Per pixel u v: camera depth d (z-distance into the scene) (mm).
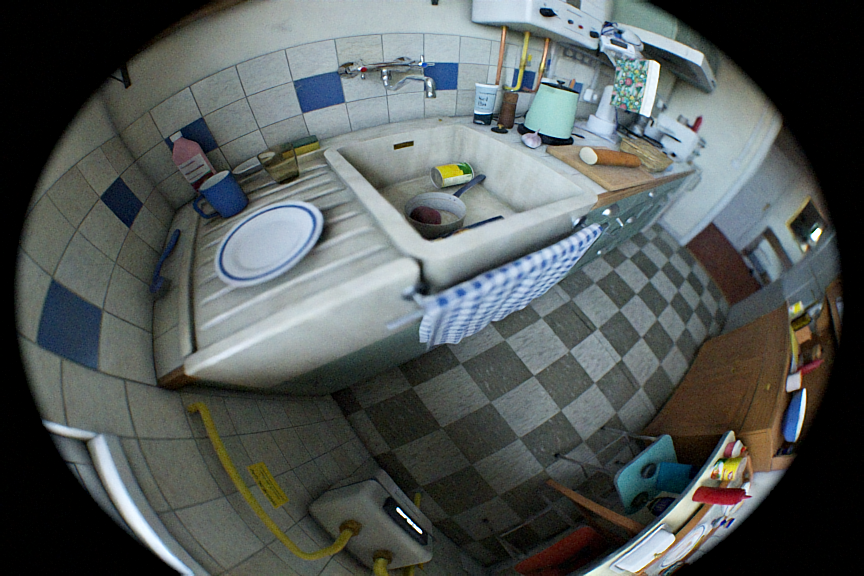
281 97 352
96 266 139
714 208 1029
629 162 452
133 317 213
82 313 97
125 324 189
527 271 359
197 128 288
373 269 298
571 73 525
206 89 206
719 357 706
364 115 522
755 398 261
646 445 721
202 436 232
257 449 338
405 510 358
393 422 953
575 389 1007
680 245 1558
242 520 144
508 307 530
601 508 379
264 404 486
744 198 1162
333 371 631
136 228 256
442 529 652
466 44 360
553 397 995
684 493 170
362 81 410
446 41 339
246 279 285
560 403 977
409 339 702
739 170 584
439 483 798
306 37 209
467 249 315
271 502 236
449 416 968
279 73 282
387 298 328
